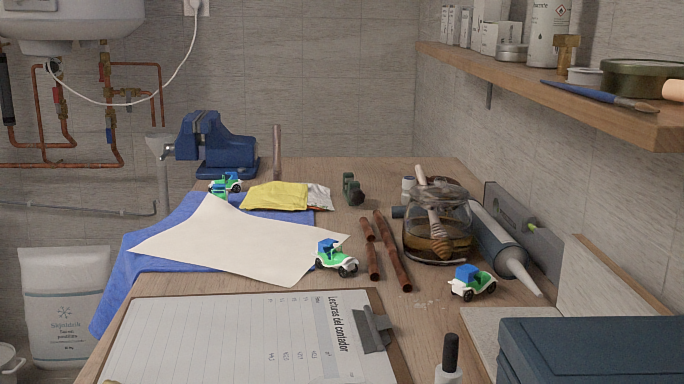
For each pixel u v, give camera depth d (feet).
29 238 7.262
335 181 4.278
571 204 2.889
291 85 6.895
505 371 1.393
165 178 6.564
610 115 1.609
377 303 2.525
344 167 4.648
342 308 2.470
